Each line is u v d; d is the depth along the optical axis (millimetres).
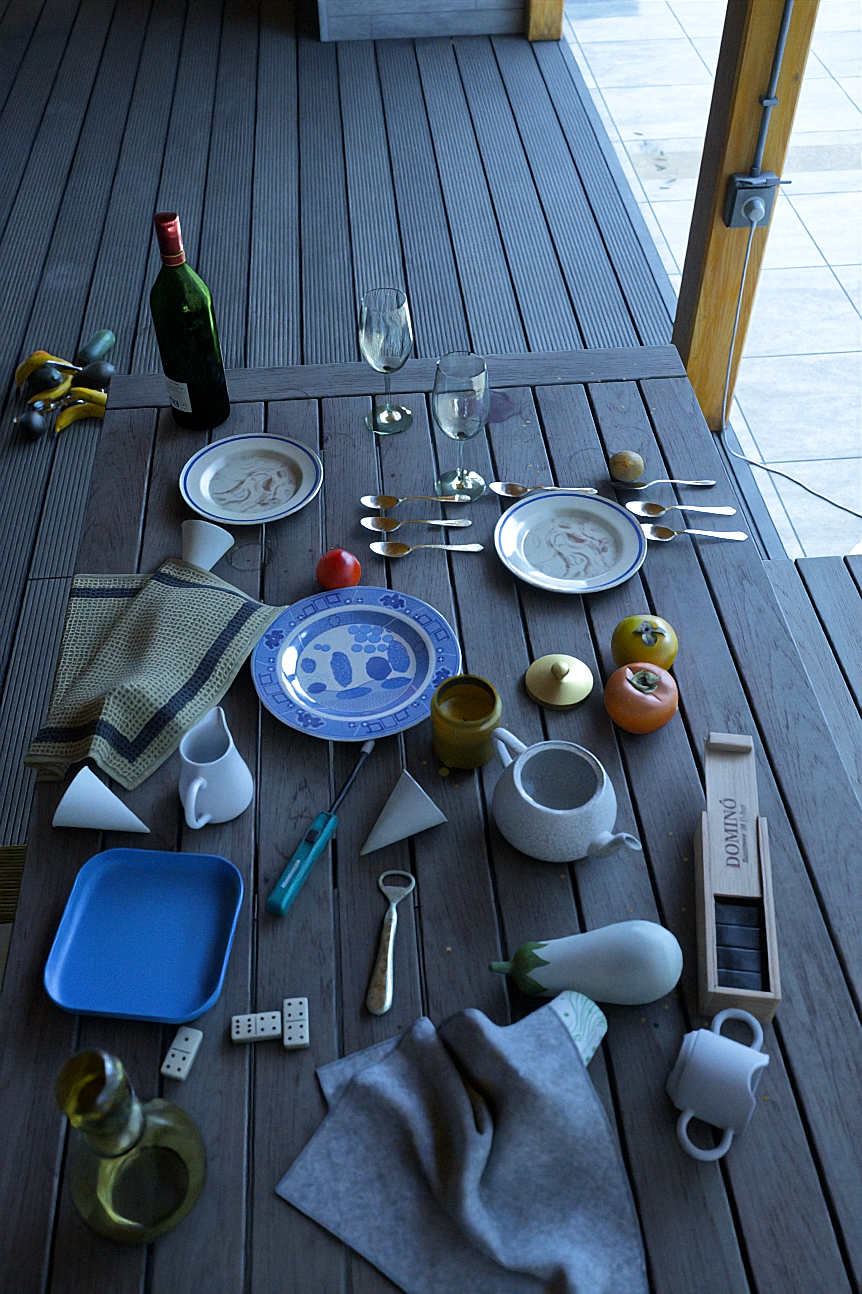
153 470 1662
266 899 1188
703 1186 994
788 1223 973
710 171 2476
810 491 2762
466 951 1145
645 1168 1004
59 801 1273
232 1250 964
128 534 1568
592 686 1362
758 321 3268
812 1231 969
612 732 1329
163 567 1480
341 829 1244
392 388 1789
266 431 1821
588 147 4024
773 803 1260
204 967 1134
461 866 1211
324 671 1385
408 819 1204
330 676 1379
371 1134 1022
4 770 2239
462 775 1290
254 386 1797
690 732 1331
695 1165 1005
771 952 1086
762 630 1433
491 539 1554
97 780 1235
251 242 3609
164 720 1310
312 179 3888
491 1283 942
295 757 1310
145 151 4051
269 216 3718
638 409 1746
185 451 1691
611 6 4928
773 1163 1006
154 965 1137
